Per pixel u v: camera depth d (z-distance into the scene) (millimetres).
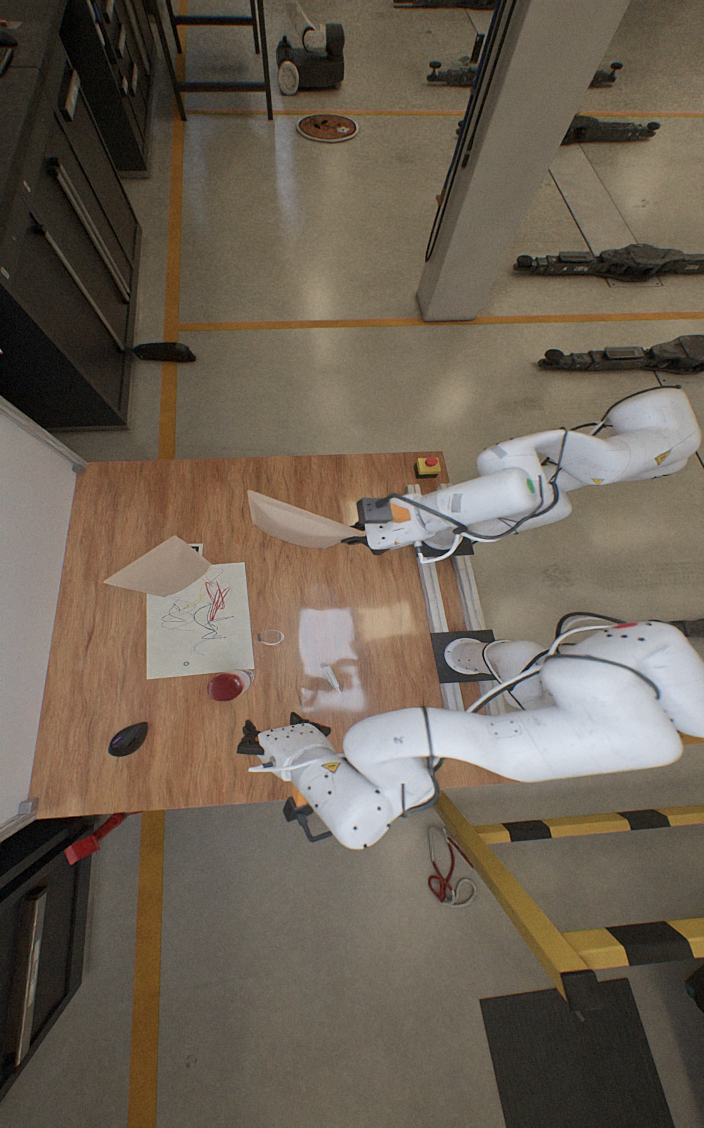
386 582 1064
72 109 1811
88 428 2118
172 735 916
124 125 2653
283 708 944
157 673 963
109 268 2042
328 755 471
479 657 783
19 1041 1024
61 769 885
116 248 2234
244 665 976
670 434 482
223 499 1138
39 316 1469
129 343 2256
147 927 1409
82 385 1775
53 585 1007
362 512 460
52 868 1233
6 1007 1032
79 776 881
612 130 3253
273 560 1076
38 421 2023
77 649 978
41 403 1882
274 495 1148
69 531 1088
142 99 3003
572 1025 1349
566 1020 1353
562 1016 1356
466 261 2123
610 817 1146
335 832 372
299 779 450
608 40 1348
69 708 930
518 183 1765
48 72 1687
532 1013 1356
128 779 882
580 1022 1352
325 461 1194
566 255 2635
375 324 2499
